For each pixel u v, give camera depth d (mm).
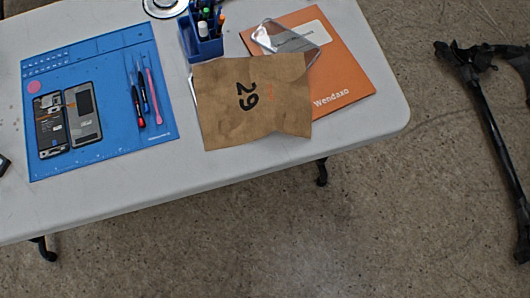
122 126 879
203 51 910
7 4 1769
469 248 1424
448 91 1664
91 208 813
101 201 820
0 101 895
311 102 904
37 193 819
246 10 1006
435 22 1798
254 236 1421
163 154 862
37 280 1328
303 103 896
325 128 896
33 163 840
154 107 898
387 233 1439
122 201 822
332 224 1445
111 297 1324
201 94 894
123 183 835
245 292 1351
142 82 906
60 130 863
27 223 794
